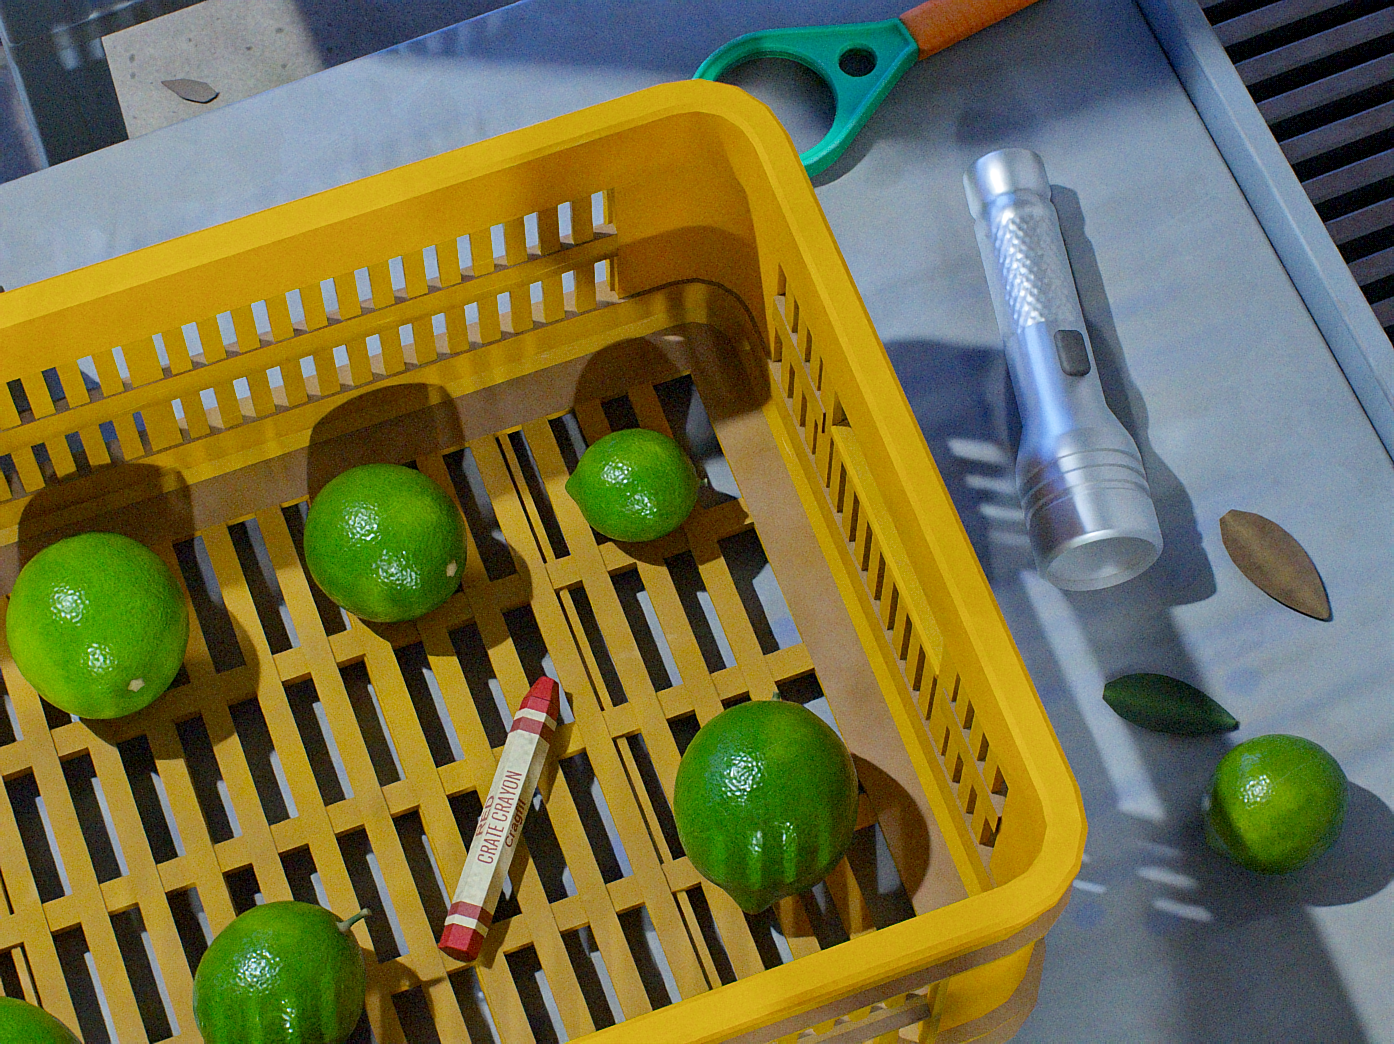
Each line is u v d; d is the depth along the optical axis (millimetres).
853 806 1132
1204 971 1165
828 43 1299
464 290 1176
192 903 1172
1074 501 1187
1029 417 1217
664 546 1211
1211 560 1226
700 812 1122
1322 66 1710
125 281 1094
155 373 1152
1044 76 1307
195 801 1170
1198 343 1261
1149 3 1312
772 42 1300
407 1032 1155
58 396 1250
